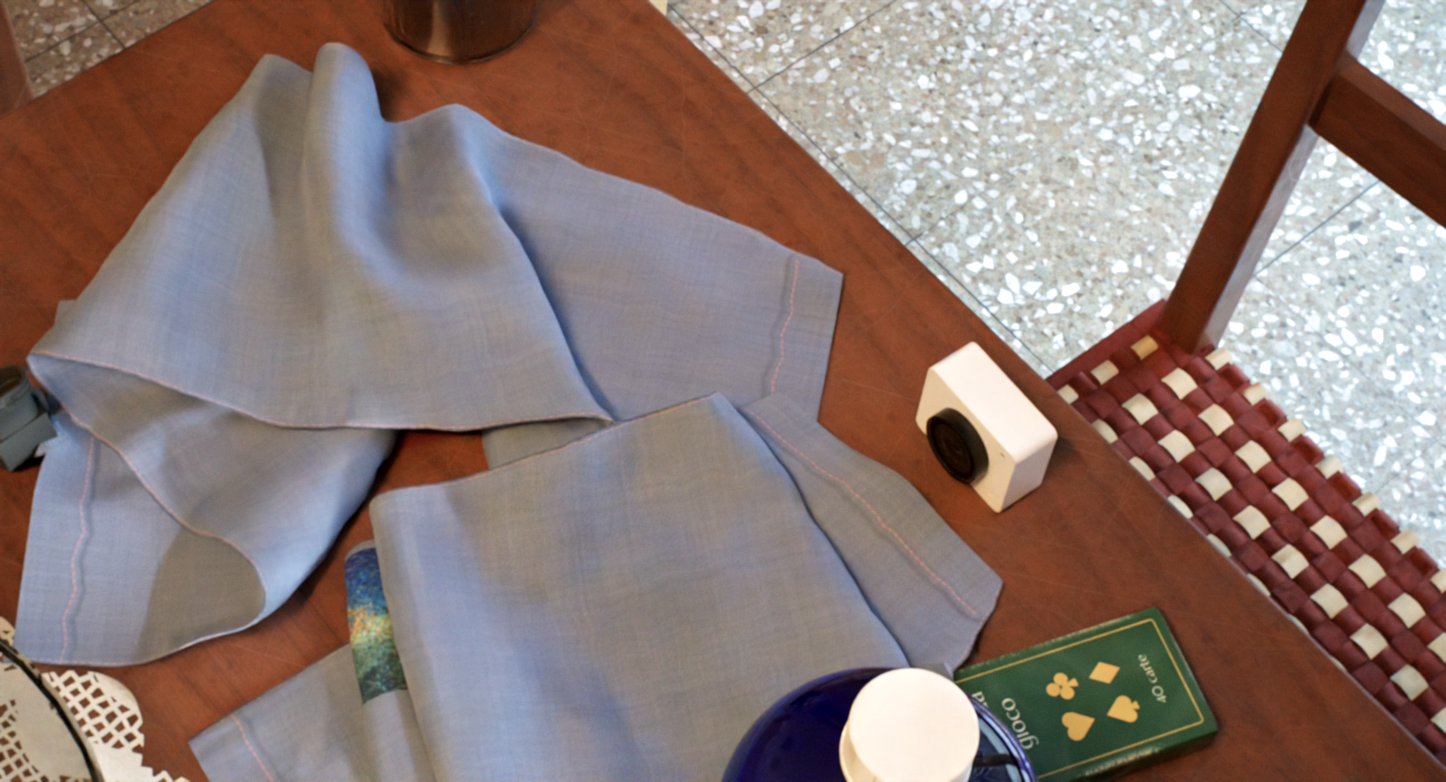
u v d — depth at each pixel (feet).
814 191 3.133
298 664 2.711
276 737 2.650
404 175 3.081
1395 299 6.245
